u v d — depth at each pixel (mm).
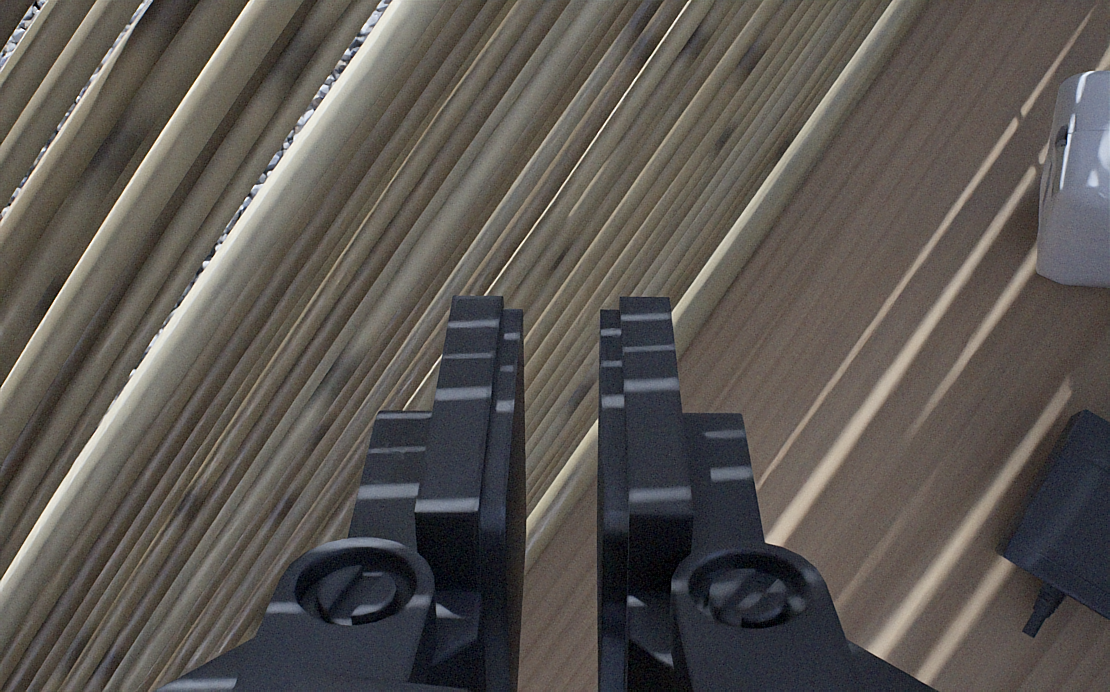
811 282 388
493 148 232
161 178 165
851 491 377
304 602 106
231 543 237
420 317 247
